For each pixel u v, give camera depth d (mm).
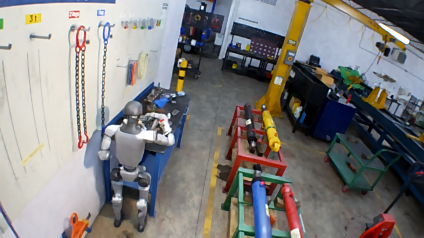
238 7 8732
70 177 1329
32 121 823
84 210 1618
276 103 5231
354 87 6966
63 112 1060
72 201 1397
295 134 4637
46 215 1078
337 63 9266
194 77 6332
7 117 662
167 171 2758
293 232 1455
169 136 1594
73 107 1149
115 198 1726
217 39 10223
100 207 1971
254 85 7277
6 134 670
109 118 1702
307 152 4044
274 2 8448
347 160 3702
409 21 6157
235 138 3128
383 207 2926
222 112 4742
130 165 1507
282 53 4779
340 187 3234
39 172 929
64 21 857
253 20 8905
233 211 2142
